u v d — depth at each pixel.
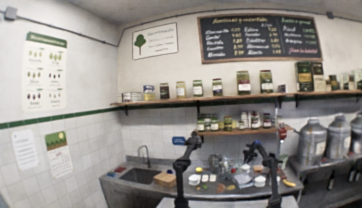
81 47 1.470
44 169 0.945
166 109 1.976
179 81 1.744
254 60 1.659
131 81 2.086
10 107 0.703
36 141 0.921
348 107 1.307
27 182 0.743
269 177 1.356
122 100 1.926
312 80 1.357
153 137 2.045
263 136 1.688
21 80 0.802
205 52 1.799
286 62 1.563
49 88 1.093
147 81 2.023
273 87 1.630
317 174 1.460
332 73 1.371
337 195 0.989
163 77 1.964
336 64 1.338
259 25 1.603
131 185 1.472
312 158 1.186
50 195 0.927
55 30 1.093
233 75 1.748
